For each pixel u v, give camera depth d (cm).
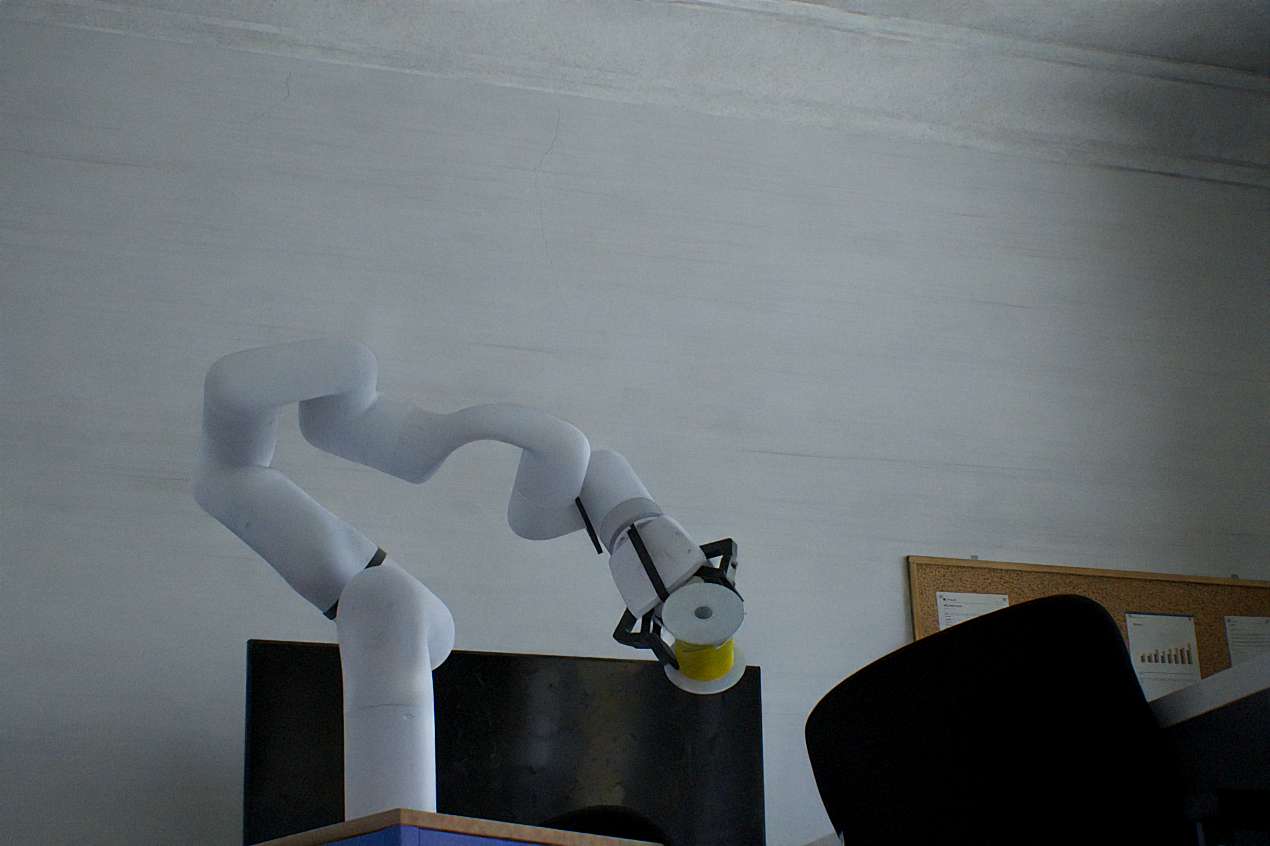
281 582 602.6
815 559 656.7
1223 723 195.7
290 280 628.6
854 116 705.8
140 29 634.6
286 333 623.7
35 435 592.5
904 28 699.3
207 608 594.0
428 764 270.1
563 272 657.1
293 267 630.1
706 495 651.2
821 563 656.9
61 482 591.2
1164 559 695.9
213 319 617.9
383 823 243.4
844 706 220.7
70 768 570.7
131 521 594.2
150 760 577.8
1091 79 726.7
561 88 673.5
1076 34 711.2
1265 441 721.5
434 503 623.3
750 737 585.1
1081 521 690.1
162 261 618.0
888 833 218.4
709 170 683.4
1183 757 207.1
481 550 623.8
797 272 683.0
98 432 598.3
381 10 658.0
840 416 673.3
